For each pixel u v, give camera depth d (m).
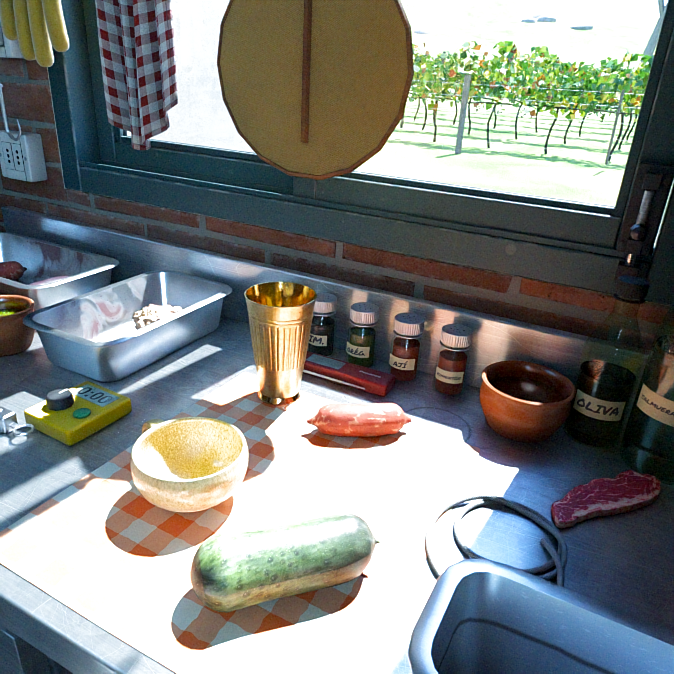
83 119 1.003
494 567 0.356
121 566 0.466
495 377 0.704
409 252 0.776
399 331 0.742
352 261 0.827
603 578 0.483
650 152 0.615
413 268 0.784
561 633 0.341
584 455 0.641
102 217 1.033
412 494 0.564
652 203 0.621
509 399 0.627
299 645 0.411
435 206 0.746
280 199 0.848
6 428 0.616
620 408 0.628
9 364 0.759
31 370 0.747
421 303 0.762
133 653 0.400
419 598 0.454
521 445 0.652
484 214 0.720
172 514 0.522
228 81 0.708
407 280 0.797
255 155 0.901
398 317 0.748
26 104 1.024
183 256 0.932
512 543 0.513
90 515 0.515
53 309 0.770
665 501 0.577
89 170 1.006
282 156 0.709
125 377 0.744
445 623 0.328
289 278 0.848
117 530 0.501
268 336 0.651
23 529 0.496
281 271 0.852
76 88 0.977
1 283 0.872
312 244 0.846
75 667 0.417
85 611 0.427
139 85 0.756
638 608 0.457
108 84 0.785
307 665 0.397
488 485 0.585
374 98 0.630
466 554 0.499
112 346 0.696
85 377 0.738
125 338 0.699
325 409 0.635
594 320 0.698
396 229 0.773
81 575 0.456
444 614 0.323
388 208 0.777
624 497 0.563
